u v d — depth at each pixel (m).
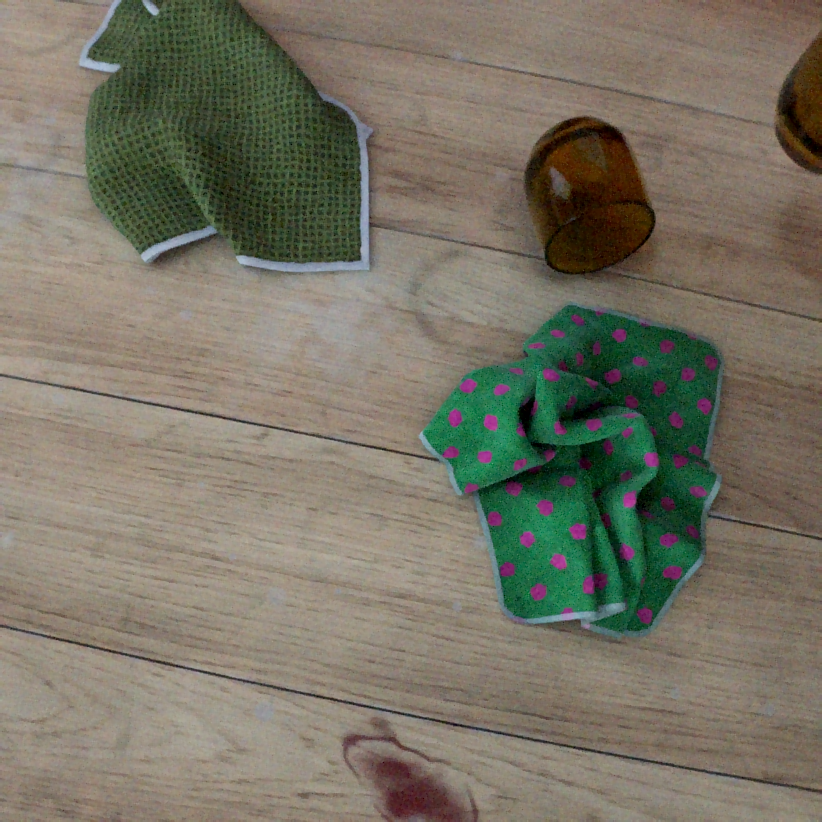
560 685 0.423
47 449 0.451
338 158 0.490
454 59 0.522
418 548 0.440
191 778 0.409
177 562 0.436
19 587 0.432
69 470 0.448
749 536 0.444
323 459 0.451
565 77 0.518
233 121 0.490
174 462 0.450
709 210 0.494
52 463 0.449
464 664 0.425
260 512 0.444
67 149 0.499
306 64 0.517
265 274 0.478
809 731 0.418
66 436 0.453
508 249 0.486
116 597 0.431
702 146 0.506
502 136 0.505
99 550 0.437
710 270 0.484
